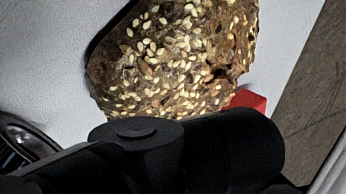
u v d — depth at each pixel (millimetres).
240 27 345
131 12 321
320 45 2269
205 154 154
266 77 493
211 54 333
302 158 2930
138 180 142
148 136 152
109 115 348
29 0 281
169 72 324
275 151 161
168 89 329
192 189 153
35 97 324
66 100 342
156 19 317
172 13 317
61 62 320
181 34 318
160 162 147
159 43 318
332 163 913
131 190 141
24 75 308
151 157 146
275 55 480
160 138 150
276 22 448
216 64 338
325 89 2576
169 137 151
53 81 325
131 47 316
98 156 141
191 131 156
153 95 328
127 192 139
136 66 319
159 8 316
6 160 280
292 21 464
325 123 2841
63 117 350
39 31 296
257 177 160
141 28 316
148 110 334
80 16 309
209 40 328
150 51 316
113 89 323
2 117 304
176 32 317
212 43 331
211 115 164
